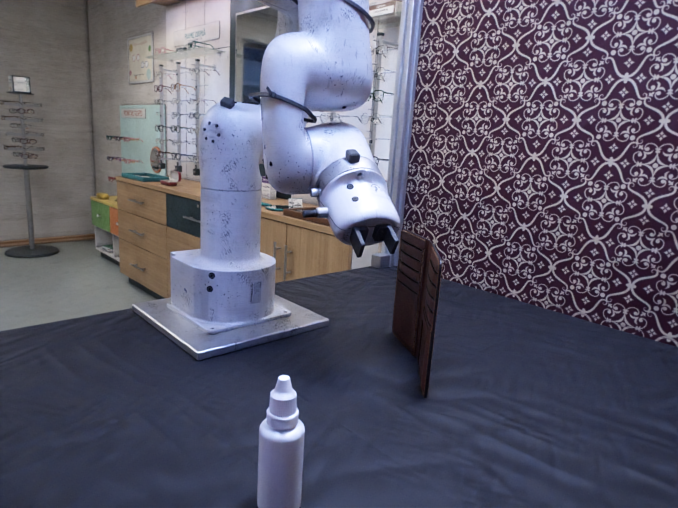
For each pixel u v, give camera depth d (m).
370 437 0.439
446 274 0.973
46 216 4.918
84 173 5.078
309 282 0.900
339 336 0.661
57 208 4.972
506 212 0.864
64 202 5.005
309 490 0.368
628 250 0.727
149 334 0.631
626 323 0.739
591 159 0.752
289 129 0.523
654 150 0.689
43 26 4.580
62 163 4.920
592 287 0.770
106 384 0.503
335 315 0.739
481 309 0.806
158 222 3.212
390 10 2.034
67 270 4.080
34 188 4.797
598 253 0.758
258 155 0.639
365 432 0.446
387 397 0.510
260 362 0.571
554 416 0.492
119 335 0.623
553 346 0.670
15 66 4.496
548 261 0.818
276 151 0.532
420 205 1.002
